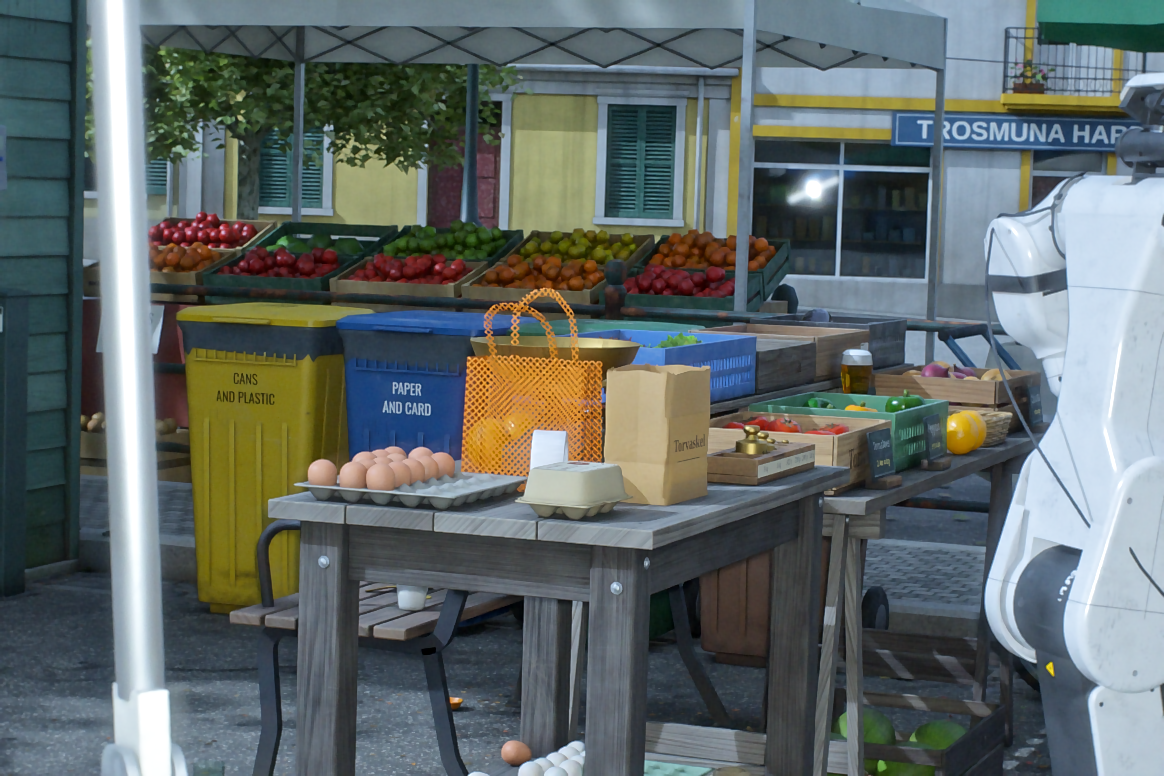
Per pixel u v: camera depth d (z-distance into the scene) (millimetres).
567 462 3809
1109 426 2943
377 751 6074
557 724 4675
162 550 8593
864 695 6052
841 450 4708
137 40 1338
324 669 3858
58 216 8500
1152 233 2901
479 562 3781
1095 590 2894
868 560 8637
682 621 6483
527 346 4101
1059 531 3002
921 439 5263
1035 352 3229
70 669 6956
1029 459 3087
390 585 5646
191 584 8461
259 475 7788
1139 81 3019
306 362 7702
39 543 8515
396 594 5527
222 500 7848
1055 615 2962
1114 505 2899
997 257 3205
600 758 3705
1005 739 6325
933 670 6071
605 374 4174
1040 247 3144
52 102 8446
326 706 3861
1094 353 2979
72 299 8581
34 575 8450
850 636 4982
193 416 7849
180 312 7822
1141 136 3002
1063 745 3038
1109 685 2916
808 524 4470
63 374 8596
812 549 4477
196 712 6451
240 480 7819
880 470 4853
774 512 4342
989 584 3079
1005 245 3179
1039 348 3214
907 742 5582
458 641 7555
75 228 8569
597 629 3694
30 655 7138
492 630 7805
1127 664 2916
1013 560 3102
